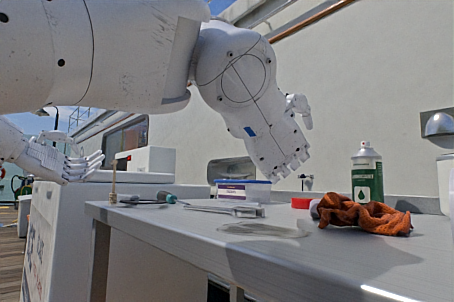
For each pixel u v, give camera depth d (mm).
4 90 119
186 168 2211
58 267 813
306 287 178
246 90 238
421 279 161
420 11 990
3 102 124
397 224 310
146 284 981
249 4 1705
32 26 117
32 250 1346
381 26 1096
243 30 215
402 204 622
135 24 162
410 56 1002
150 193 1021
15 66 116
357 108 1141
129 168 1588
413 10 1009
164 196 722
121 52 162
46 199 1089
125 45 162
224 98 233
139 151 1489
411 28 1008
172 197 699
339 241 269
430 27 960
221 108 239
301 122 1361
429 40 959
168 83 220
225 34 212
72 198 852
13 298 2075
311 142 1304
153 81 195
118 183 955
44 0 123
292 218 452
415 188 948
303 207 639
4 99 123
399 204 627
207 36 234
